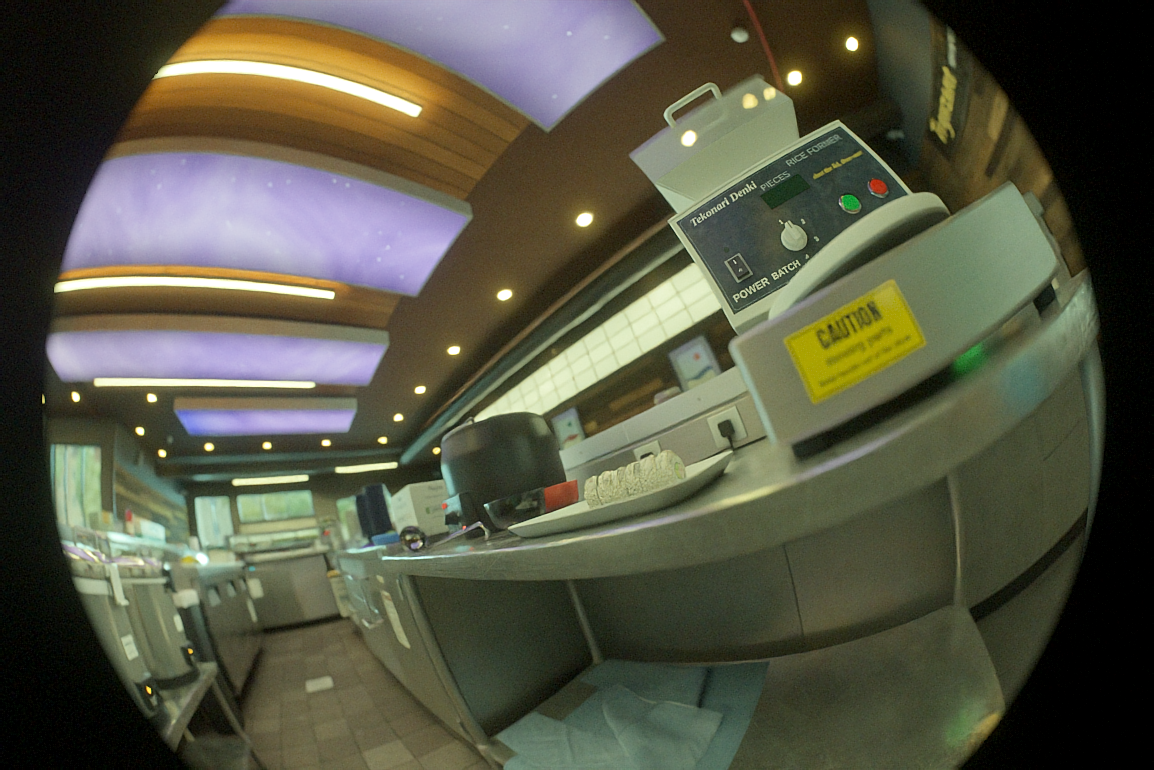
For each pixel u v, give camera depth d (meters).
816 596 0.583
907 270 0.125
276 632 1.977
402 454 6.586
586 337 4.021
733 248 0.377
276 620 2.017
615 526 0.254
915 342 0.126
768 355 0.198
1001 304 0.068
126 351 0.698
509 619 0.884
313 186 1.069
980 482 0.305
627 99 1.439
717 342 3.007
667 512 0.230
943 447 0.094
